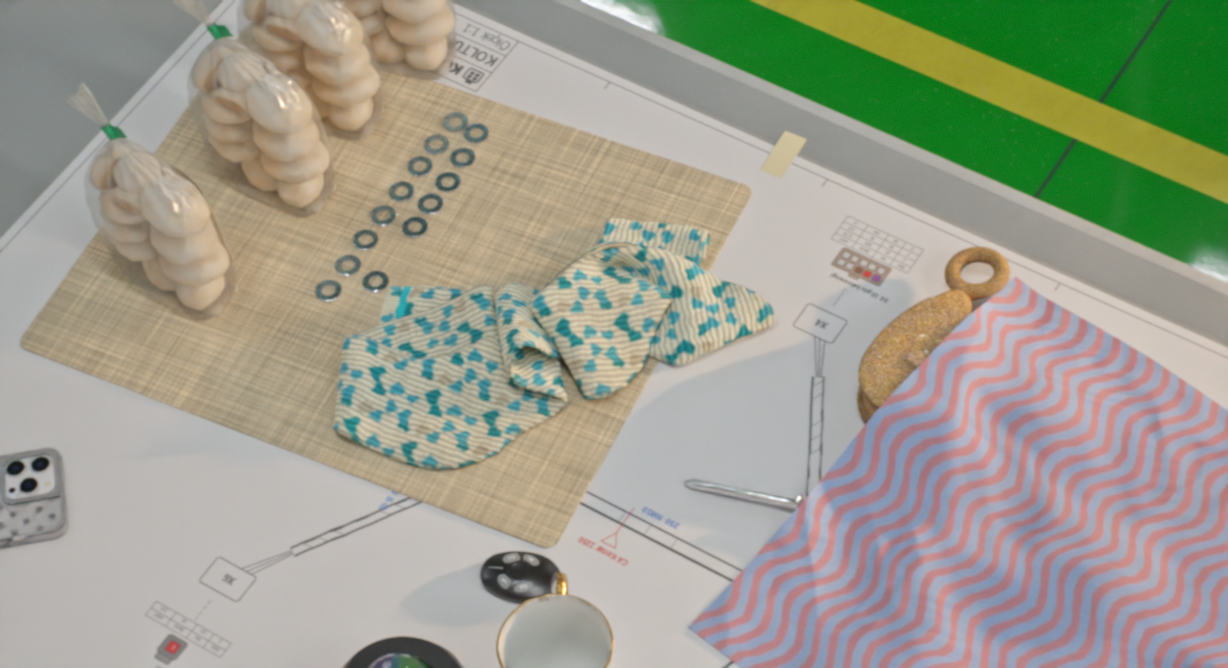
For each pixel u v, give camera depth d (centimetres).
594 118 215.4
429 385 199.9
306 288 206.9
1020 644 185.8
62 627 190.8
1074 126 330.6
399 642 181.9
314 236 209.8
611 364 199.6
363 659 181.3
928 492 192.0
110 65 221.5
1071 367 198.5
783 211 208.9
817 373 200.0
